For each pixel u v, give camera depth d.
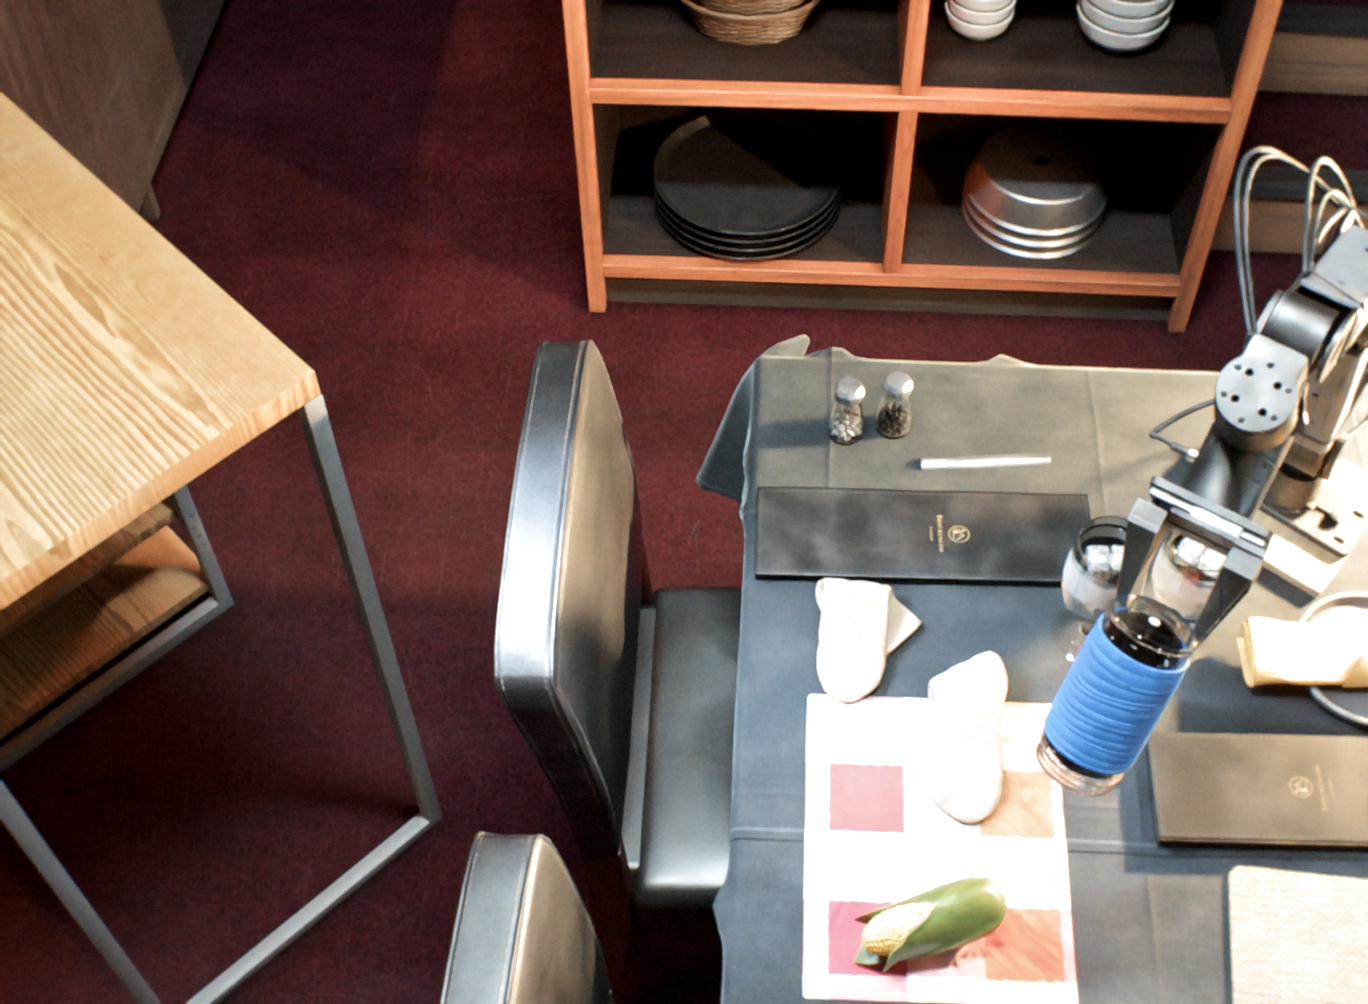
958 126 3.163
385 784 2.493
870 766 1.650
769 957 1.527
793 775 1.646
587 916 1.551
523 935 1.359
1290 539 1.800
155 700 2.592
